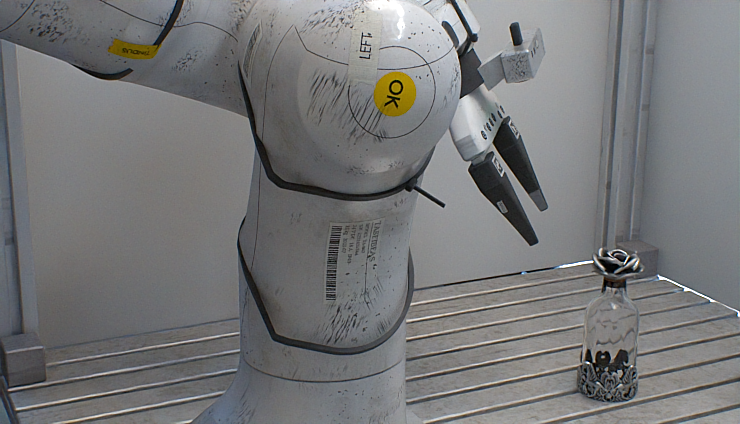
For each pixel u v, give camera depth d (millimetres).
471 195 1316
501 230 1348
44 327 1127
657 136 1345
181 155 1145
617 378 1018
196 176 1158
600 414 1003
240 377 732
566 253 1402
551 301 1280
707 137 1268
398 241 686
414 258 1303
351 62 569
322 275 669
